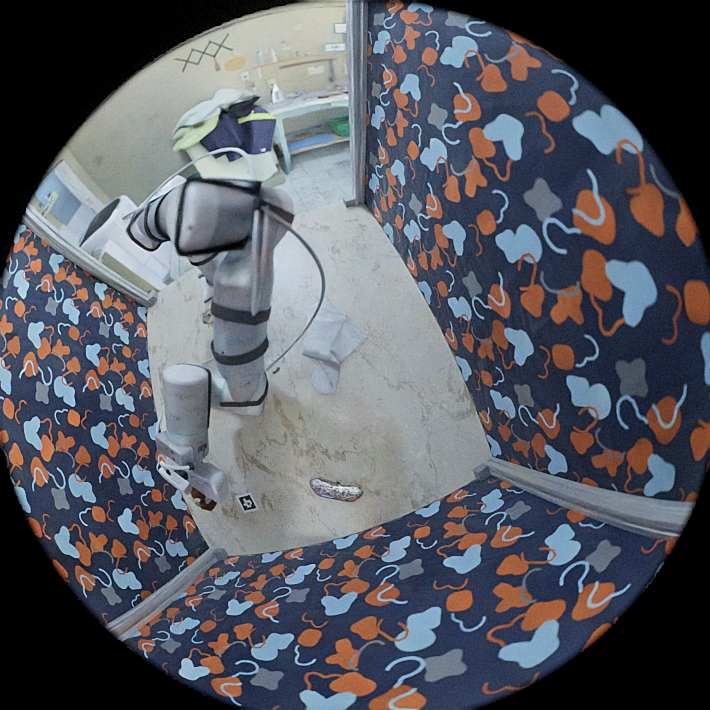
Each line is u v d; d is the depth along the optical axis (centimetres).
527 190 18.9
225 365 37.5
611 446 17.2
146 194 132.7
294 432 61.7
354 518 56.8
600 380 19.2
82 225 77.9
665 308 6.1
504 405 47.1
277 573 40.7
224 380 44.1
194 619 16.1
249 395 44.2
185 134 73.9
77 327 29.7
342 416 62.6
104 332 42.9
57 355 20.4
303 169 183.8
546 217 18.7
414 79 17.1
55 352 19.6
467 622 13.6
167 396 31.8
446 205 37.6
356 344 65.9
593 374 20.4
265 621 21.2
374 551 43.4
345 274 70.8
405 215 55.1
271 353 66.1
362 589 30.0
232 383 40.4
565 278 20.7
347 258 72.1
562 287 21.9
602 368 18.5
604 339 17.2
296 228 75.2
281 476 59.2
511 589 15.8
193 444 35.7
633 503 9.4
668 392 6.8
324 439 61.4
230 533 54.6
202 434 37.8
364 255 72.3
